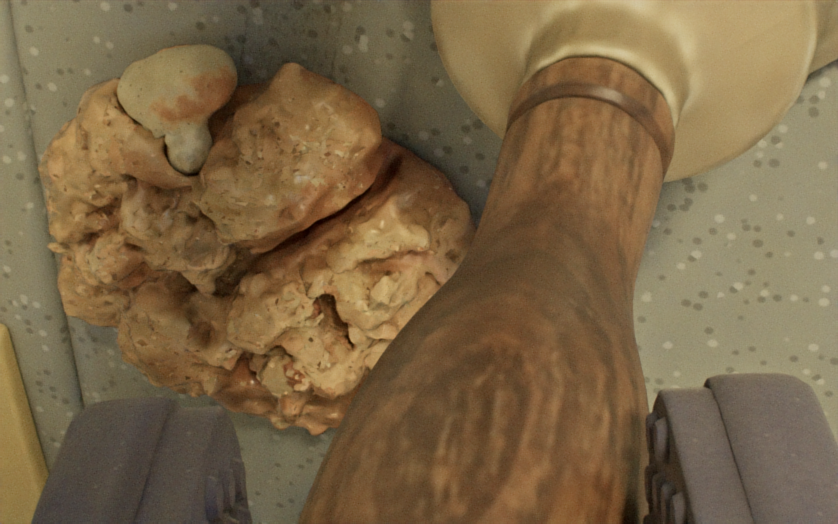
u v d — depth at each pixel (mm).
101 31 251
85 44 253
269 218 234
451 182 253
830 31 201
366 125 236
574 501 101
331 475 106
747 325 256
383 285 239
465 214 245
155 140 237
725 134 168
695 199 243
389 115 247
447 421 104
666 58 151
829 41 206
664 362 266
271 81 236
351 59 242
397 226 238
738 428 91
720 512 84
